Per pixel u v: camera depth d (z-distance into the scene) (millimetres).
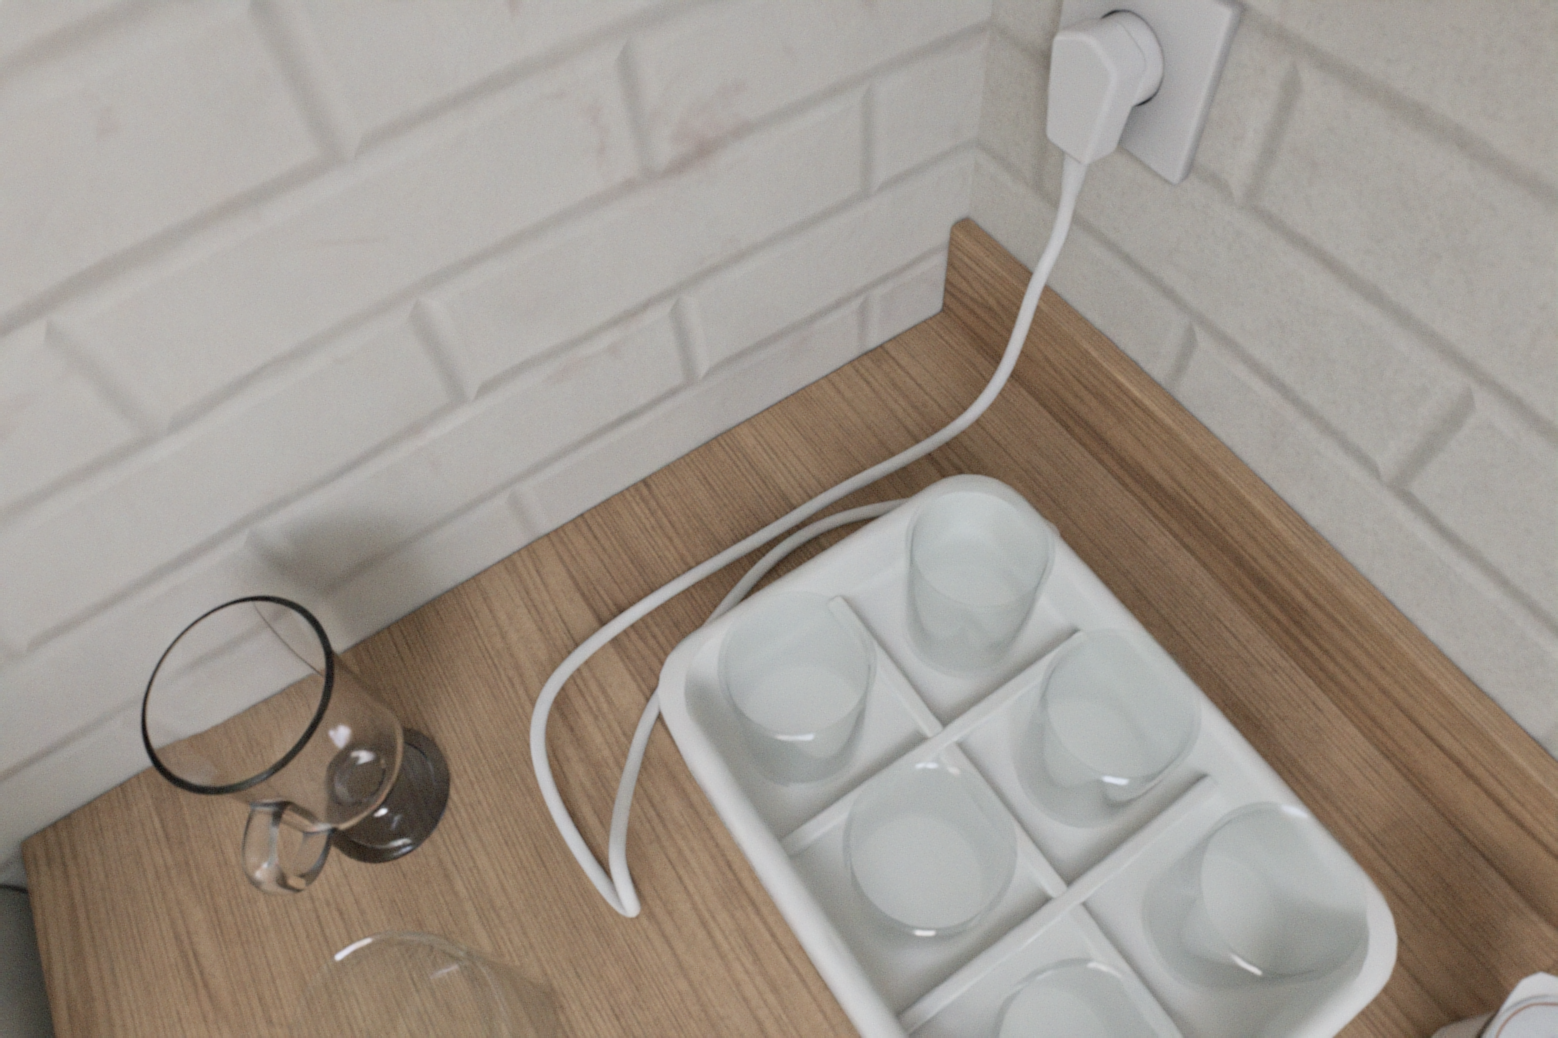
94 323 300
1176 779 393
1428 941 386
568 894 428
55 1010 412
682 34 352
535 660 491
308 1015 406
